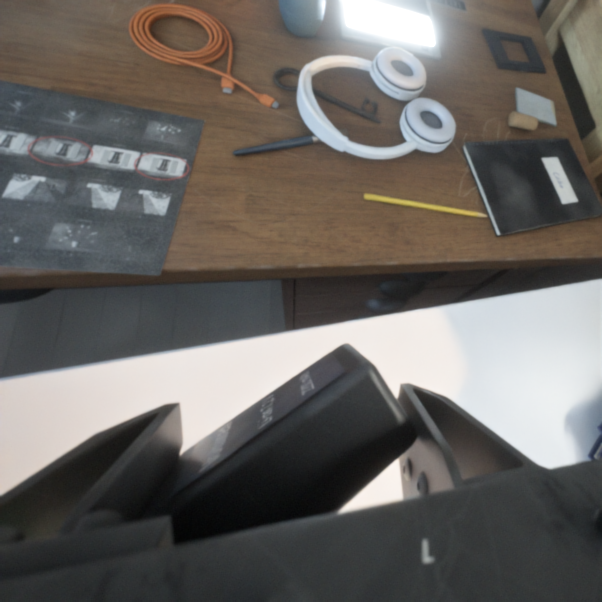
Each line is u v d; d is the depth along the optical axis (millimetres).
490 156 523
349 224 409
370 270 419
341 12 526
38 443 154
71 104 348
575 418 255
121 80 375
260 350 198
